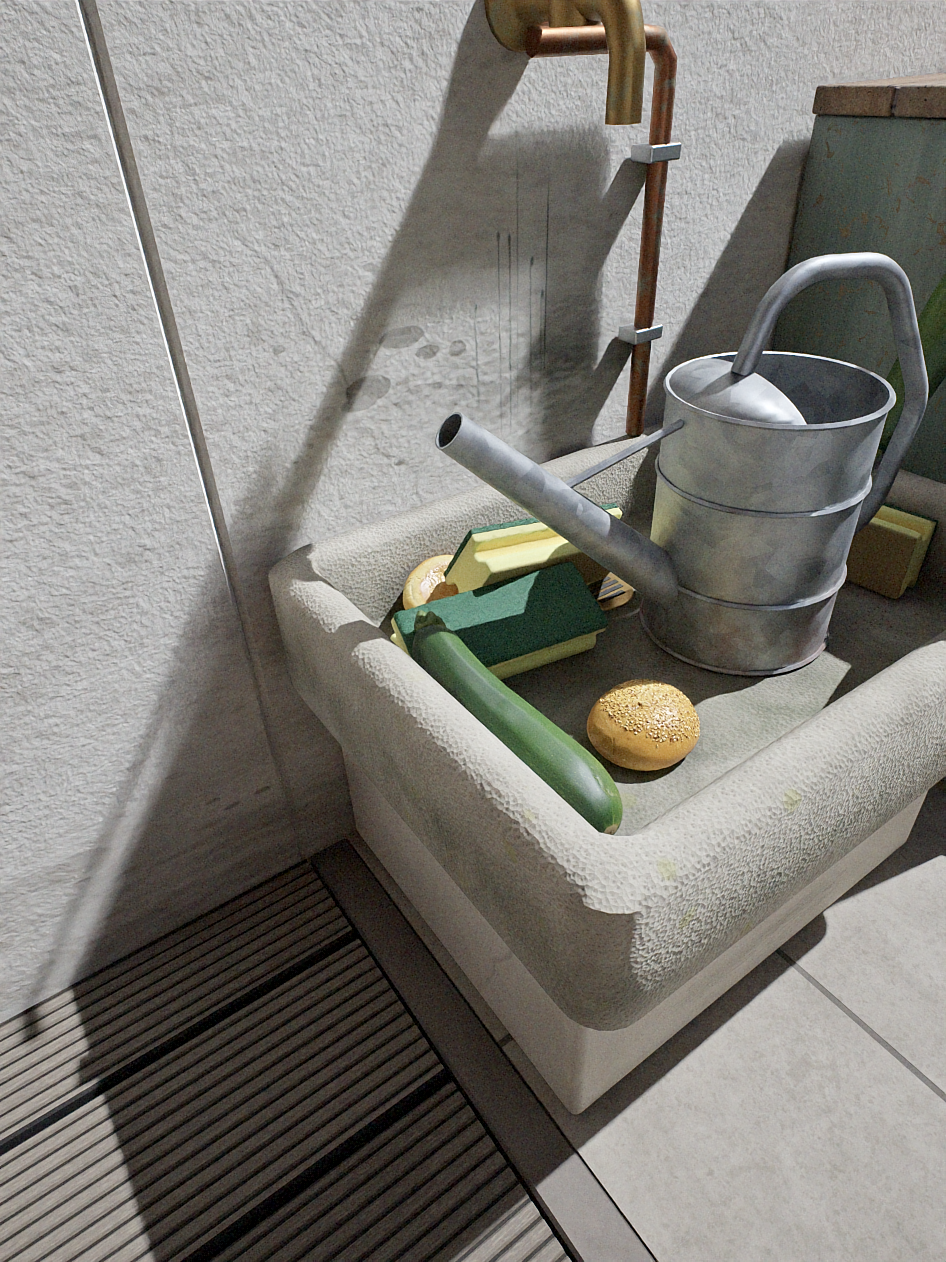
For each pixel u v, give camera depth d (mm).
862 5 714
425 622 552
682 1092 620
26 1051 666
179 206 479
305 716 727
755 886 436
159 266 488
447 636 535
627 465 765
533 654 591
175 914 749
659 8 601
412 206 561
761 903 455
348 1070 644
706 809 396
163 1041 668
